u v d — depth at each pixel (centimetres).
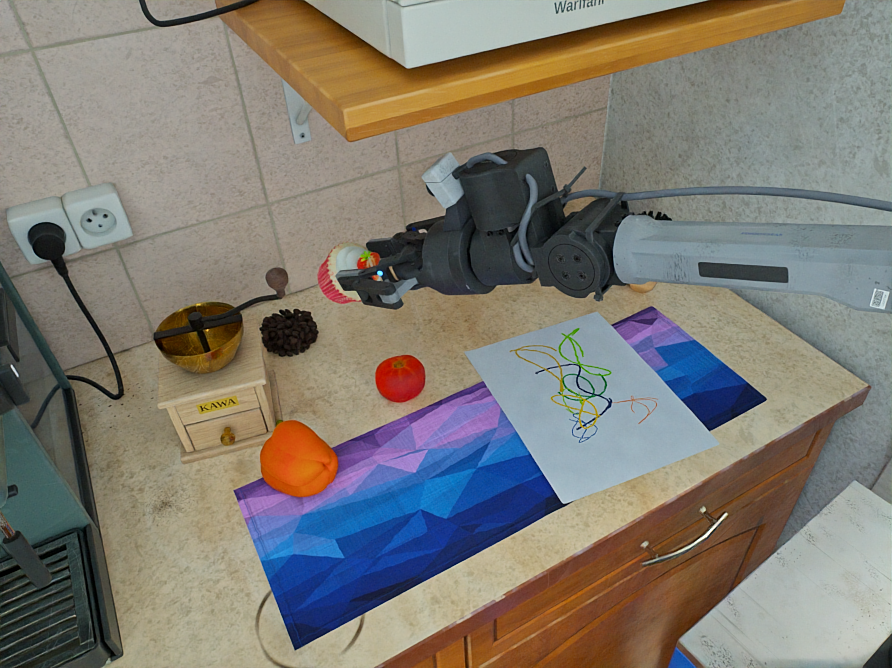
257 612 67.6
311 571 70.7
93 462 82.7
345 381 92.0
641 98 111.6
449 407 87.5
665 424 84.2
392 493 77.7
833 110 83.2
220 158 89.3
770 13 68.6
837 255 43.1
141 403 90.0
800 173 90.4
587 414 85.8
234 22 73.4
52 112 76.8
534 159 56.5
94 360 96.8
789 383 89.2
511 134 111.2
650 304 102.5
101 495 79.0
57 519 68.6
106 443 85.0
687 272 50.1
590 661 100.5
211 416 79.6
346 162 98.9
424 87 54.4
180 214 90.8
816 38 81.9
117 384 92.9
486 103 57.6
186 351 81.3
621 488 77.5
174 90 81.9
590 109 116.5
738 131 96.8
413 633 65.6
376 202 105.3
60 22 72.5
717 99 98.1
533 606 78.4
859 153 82.2
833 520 73.0
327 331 100.0
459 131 105.6
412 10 51.0
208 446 82.2
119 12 74.7
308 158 95.6
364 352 96.3
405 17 51.1
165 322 79.4
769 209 96.8
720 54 94.9
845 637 63.6
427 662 72.7
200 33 79.9
